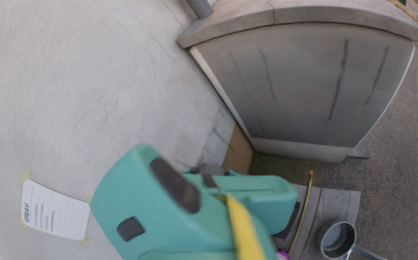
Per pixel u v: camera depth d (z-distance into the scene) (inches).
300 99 20.15
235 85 23.75
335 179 33.55
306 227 11.81
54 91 6.95
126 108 13.83
